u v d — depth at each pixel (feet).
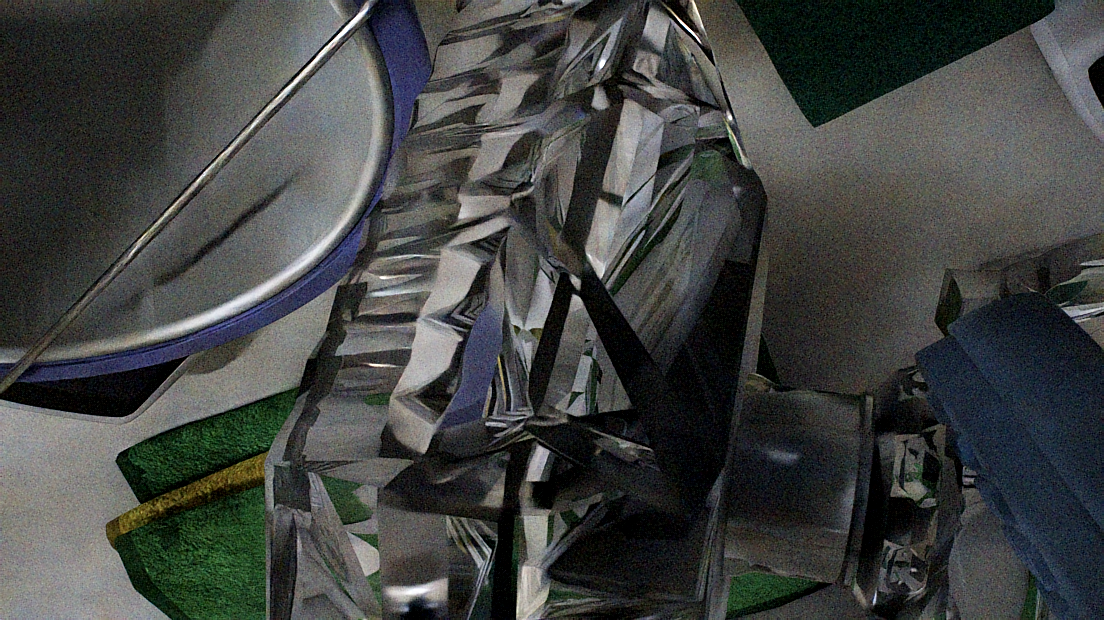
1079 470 0.275
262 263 0.772
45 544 1.512
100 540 1.530
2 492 1.407
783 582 1.672
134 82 0.879
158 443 1.360
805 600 2.014
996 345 0.337
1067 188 1.346
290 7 0.832
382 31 0.623
